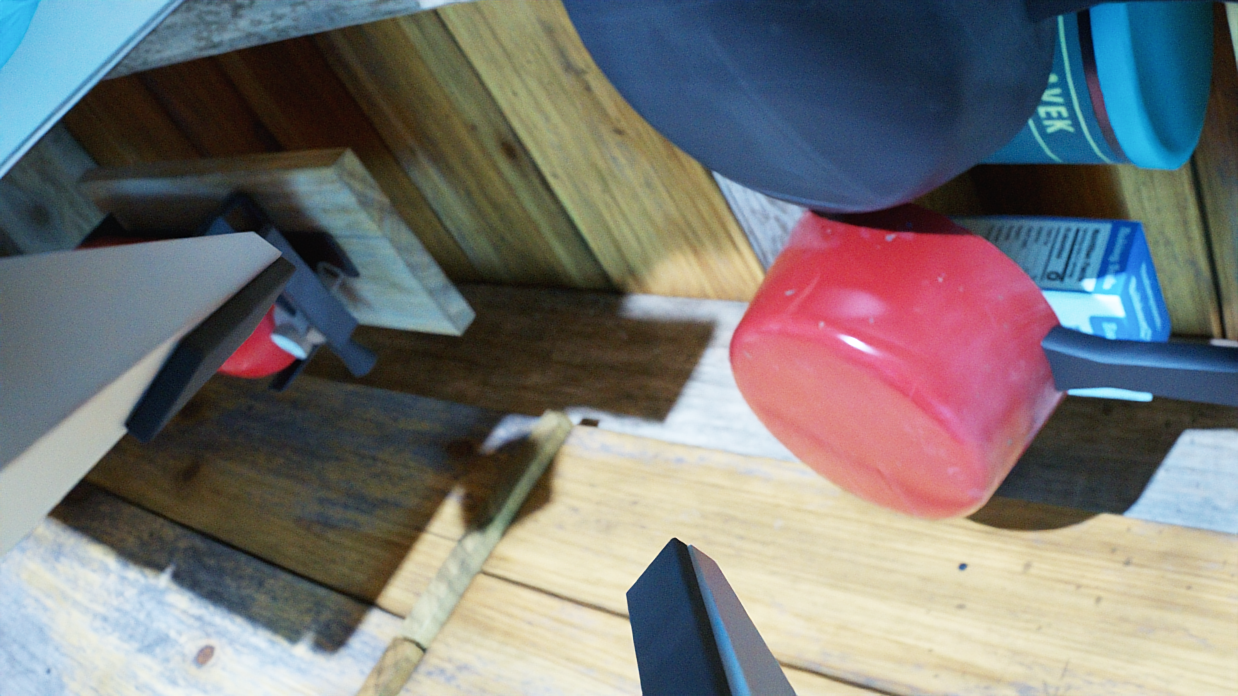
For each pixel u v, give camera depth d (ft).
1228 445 1.994
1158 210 2.021
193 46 2.348
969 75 1.171
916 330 1.492
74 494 3.724
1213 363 1.394
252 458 3.336
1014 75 1.212
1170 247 2.070
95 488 3.688
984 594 1.937
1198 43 1.519
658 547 2.369
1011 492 2.164
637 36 1.423
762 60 1.322
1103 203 2.082
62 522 3.634
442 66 2.830
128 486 3.580
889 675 1.917
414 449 2.993
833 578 2.113
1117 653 1.742
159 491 3.465
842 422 1.655
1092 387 1.548
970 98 1.194
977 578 1.965
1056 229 1.905
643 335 3.029
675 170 2.683
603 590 2.357
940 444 1.526
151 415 0.253
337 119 3.287
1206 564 1.766
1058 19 1.314
